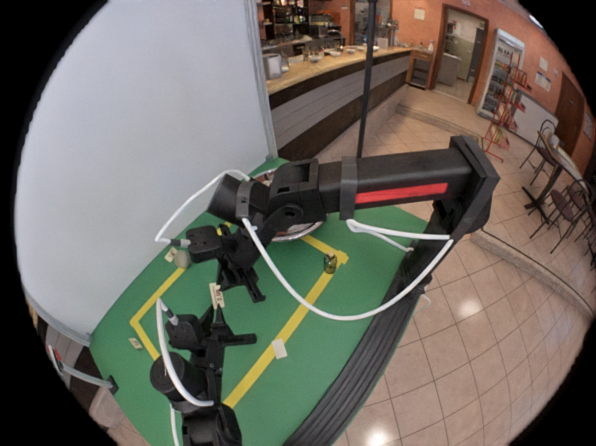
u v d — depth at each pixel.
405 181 0.221
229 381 0.441
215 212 0.267
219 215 0.272
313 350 0.500
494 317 1.138
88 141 0.330
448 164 0.213
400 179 0.221
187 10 0.352
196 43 0.455
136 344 0.460
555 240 1.313
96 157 0.372
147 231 0.620
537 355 0.809
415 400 0.894
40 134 0.153
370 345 0.475
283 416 0.387
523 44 1.421
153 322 0.529
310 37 3.528
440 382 0.938
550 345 0.797
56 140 0.227
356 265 0.656
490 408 0.697
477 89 3.146
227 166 0.830
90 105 0.288
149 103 0.446
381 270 0.640
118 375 0.382
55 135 0.217
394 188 0.230
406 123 2.920
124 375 0.390
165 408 0.356
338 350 0.498
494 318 1.134
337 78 1.363
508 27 1.596
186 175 0.680
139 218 0.575
